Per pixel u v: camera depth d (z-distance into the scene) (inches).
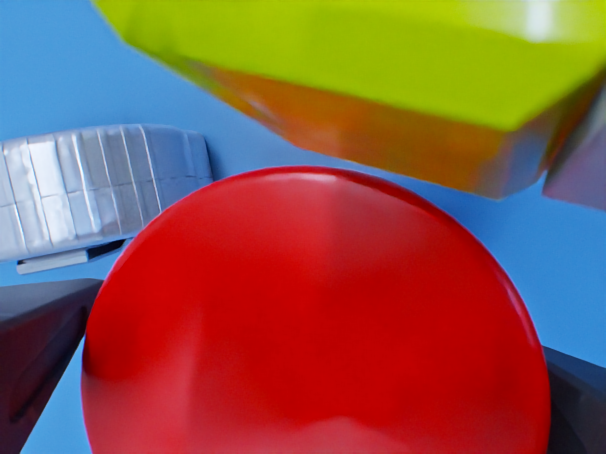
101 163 4.81
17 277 7.59
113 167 4.85
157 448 3.40
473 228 6.65
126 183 4.94
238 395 3.29
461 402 3.10
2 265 7.60
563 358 3.66
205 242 3.21
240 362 3.26
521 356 3.02
